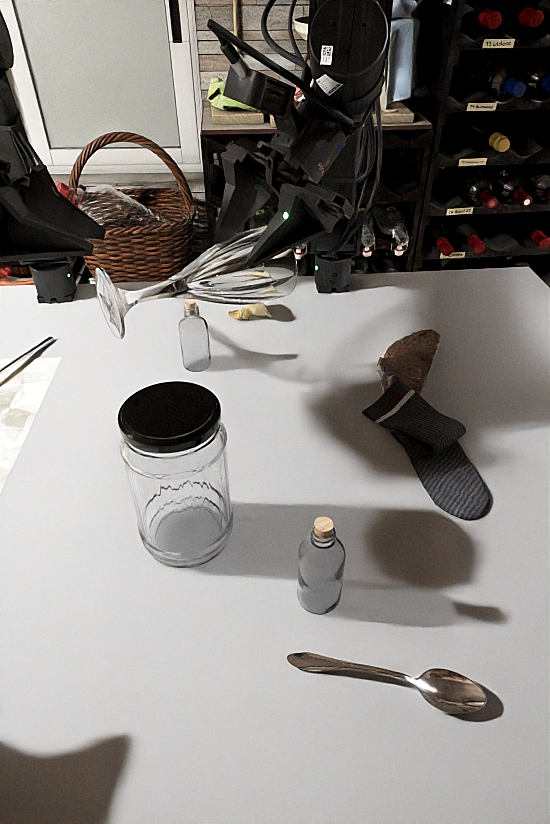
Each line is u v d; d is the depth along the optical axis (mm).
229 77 478
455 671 461
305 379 774
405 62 1358
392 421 694
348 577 529
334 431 689
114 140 1505
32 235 509
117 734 425
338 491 612
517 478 628
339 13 456
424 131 1461
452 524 577
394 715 435
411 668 463
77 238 512
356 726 429
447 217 1718
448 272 1029
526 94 1424
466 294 963
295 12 1532
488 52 1626
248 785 400
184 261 1644
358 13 454
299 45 1577
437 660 468
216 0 1505
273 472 635
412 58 1359
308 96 512
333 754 414
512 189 1555
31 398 741
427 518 583
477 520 582
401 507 595
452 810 389
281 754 414
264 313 887
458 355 819
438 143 1474
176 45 1628
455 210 1587
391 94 1406
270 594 515
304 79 510
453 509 587
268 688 450
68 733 426
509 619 497
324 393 749
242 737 423
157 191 1748
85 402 734
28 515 588
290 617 497
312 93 485
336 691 448
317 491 612
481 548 555
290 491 612
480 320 896
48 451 663
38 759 414
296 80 473
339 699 444
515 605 507
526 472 635
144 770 407
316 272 964
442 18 1393
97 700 444
